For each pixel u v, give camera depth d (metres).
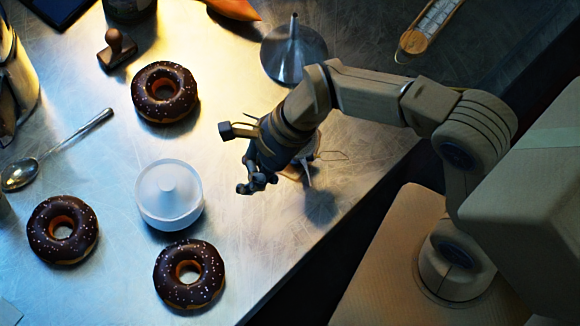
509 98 2.438
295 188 1.574
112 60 1.640
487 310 1.457
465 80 1.655
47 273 1.514
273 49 1.640
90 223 1.507
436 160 2.369
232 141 1.606
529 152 0.852
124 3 1.635
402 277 1.476
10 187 1.562
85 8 1.703
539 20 1.703
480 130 1.115
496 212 0.810
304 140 1.335
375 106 1.197
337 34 1.688
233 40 1.682
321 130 1.616
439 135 1.132
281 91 1.644
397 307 1.458
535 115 2.647
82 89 1.641
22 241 1.535
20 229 1.542
